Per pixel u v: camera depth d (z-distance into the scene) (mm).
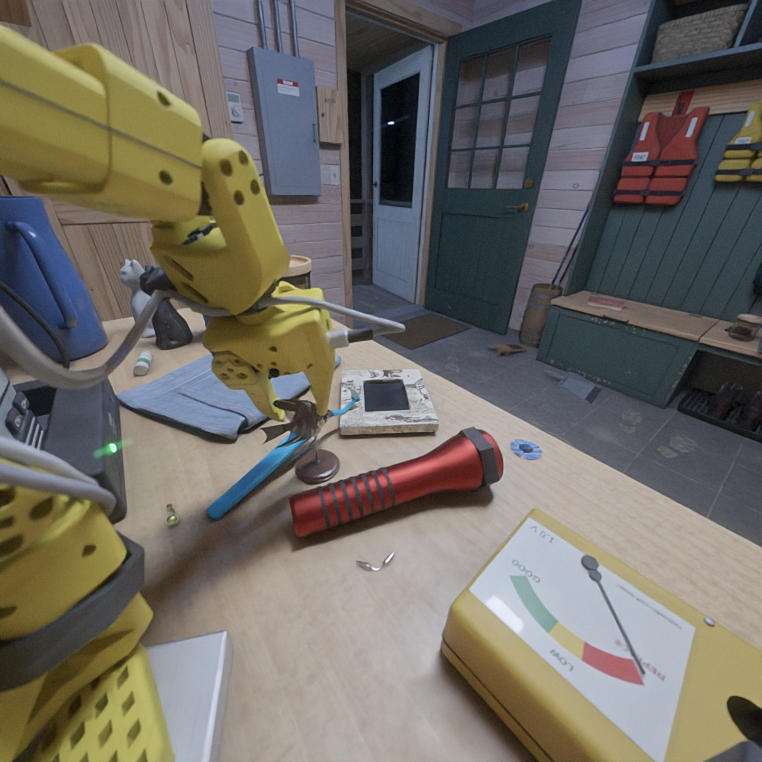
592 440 1719
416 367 458
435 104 2760
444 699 161
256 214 136
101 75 85
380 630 186
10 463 87
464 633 151
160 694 147
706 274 1956
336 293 2785
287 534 236
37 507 94
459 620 152
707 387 2109
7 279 386
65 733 124
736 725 135
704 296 1992
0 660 95
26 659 99
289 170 2086
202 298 175
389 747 147
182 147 105
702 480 1494
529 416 1890
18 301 347
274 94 1879
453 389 410
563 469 296
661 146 1900
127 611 134
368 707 158
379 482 236
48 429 255
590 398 2059
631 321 1949
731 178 1719
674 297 2100
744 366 1950
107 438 258
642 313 2045
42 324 368
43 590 99
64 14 1271
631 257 2208
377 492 234
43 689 126
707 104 1744
